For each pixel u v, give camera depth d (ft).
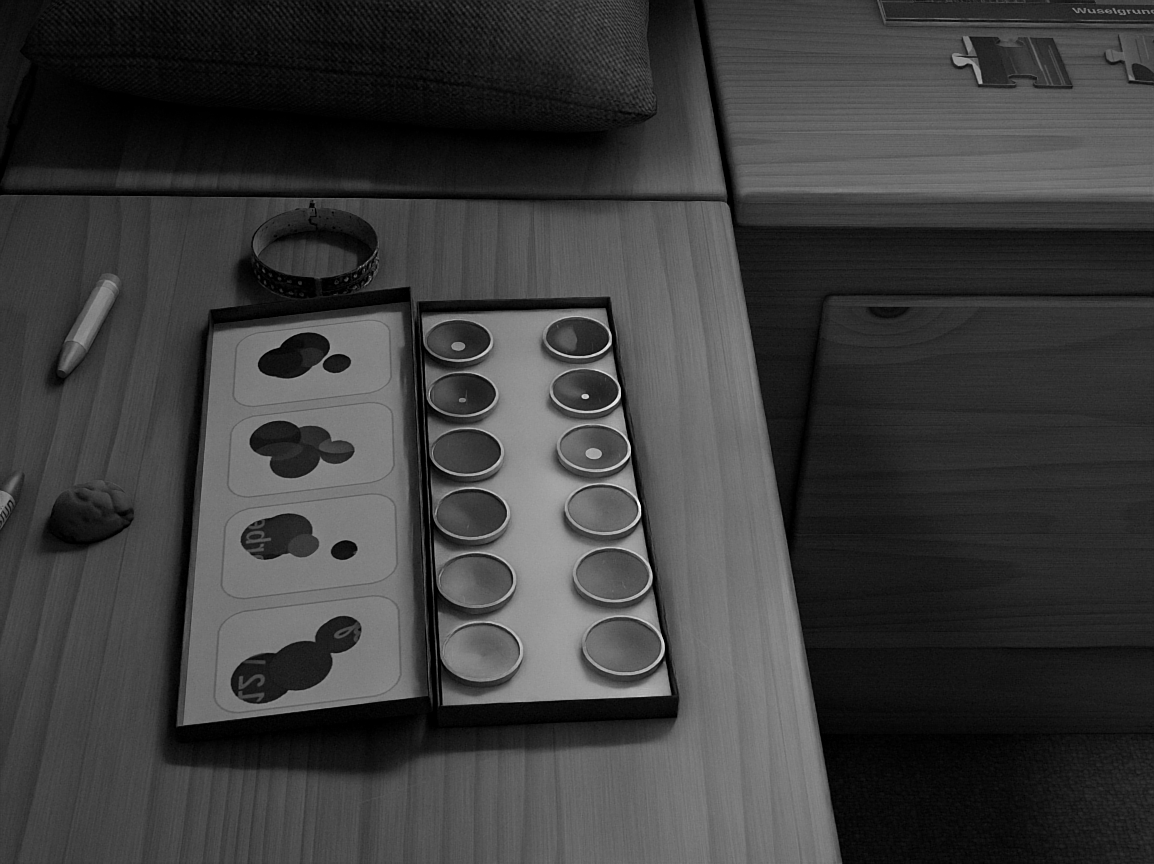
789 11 3.847
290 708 2.430
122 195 3.317
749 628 2.586
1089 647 4.220
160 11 3.304
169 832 2.304
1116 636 4.198
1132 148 3.511
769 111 3.564
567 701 2.427
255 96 3.377
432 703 2.410
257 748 2.404
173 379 2.931
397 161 3.397
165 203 3.276
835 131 3.521
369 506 2.693
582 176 3.382
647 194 3.359
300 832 2.311
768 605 2.619
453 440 2.801
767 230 3.531
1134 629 4.186
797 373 3.742
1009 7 3.852
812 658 4.245
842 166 3.435
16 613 2.560
